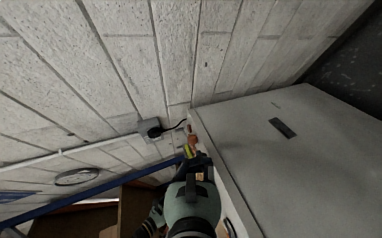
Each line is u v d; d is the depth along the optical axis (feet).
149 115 1.325
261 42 1.122
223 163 0.888
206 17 0.770
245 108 1.410
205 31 0.840
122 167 2.219
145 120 1.333
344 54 1.765
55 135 1.040
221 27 0.859
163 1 0.628
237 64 1.230
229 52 1.066
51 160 1.280
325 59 1.966
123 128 1.328
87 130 1.141
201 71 1.115
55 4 0.503
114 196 3.935
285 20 1.030
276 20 0.994
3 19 0.486
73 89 0.803
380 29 1.455
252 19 0.903
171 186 0.525
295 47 1.389
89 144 1.269
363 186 0.870
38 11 0.500
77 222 2.657
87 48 0.658
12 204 1.707
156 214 1.316
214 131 1.118
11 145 0.950
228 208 0.798
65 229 2.363
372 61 1.559
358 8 1.278
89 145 1.258
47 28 0.546
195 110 1.309
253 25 0.946
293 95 1.728
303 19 1.100
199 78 1.177
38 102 0.778
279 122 1.281
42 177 1.463
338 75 1.872
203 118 1.229
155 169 2.530
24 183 1.416
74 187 2.082
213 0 0.711
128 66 0.819
